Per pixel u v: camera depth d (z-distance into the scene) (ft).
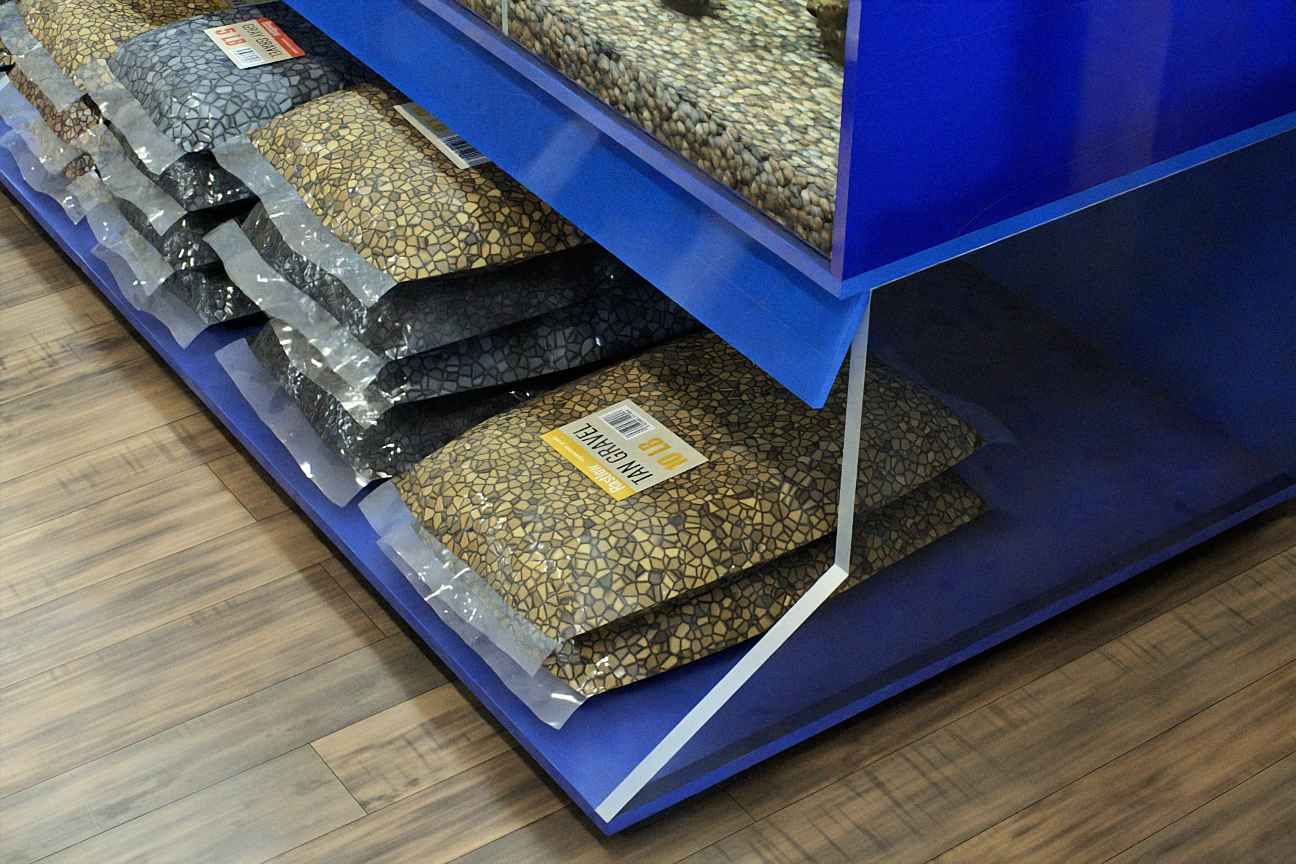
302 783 4.345
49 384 5.424
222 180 5.132
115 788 4.325
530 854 4.203
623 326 4.940
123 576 4.842
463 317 4.652
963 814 4.298
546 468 4.396
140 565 4.873
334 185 4.642
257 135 4.873
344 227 4.591
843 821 4.280
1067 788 4.356
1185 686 4.596
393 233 4.527
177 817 4.266
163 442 5.238
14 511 5.020
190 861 4.174
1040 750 4.441
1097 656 4.669
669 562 4.194
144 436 5.256
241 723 4.478
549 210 4.637
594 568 4.163
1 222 6.038
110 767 4.371
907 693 4.573
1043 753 4.434
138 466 5.162
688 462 4.375
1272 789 4.356
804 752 4.431
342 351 4.810
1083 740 4.465
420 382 4.727
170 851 4.194
